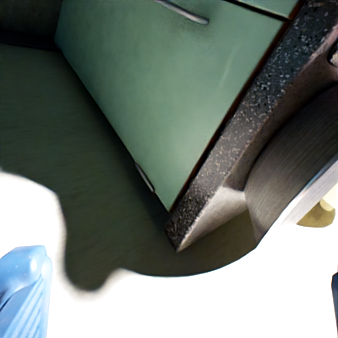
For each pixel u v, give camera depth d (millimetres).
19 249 91
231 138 291
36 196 357
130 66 481
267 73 263
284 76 250
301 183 248
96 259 316
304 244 493
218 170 303
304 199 468
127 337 266
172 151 381
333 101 285
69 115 551
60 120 524
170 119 387
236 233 444
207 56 337
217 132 327
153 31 430
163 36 409
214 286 348
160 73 411
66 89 646
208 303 326
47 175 393
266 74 263
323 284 429
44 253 94
